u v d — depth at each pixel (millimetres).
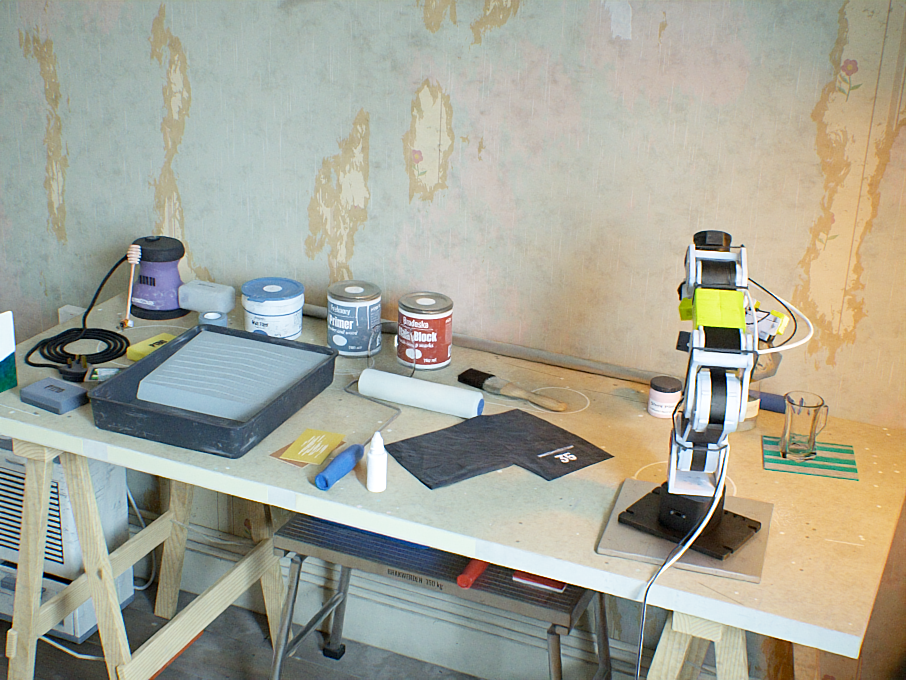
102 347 2684
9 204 3187
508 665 3022
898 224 2394
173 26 2851
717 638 1983
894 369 2482
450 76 2639
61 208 3129
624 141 2543
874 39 2310
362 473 2245
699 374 1878
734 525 2095
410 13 2629
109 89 2968
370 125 2743
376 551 2650
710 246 2024
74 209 3115
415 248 2795
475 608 3020
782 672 2779
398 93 2695
